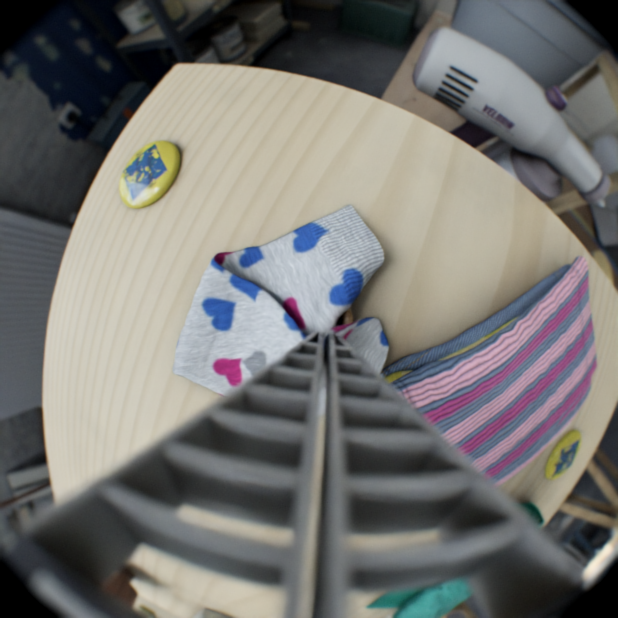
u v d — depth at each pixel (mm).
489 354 98
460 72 129
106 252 138
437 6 597
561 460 118
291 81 130
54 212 647
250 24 635
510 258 126
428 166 128
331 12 848
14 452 565
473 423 109
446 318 129
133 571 149
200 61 598
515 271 126
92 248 139
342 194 131
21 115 273
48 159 493
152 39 396
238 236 133
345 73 861
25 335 606
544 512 125
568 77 115
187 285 135
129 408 139
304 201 131
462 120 319
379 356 127
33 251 554
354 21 751
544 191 189
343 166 130
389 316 131
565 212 818
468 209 127
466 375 101
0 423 496
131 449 140
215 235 134
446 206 128
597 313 121
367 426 50
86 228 139
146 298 137
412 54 319
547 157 157
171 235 135
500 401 107
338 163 130
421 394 109
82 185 731
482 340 115
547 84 147
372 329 123
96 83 476
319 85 129
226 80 132
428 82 158
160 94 135
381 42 841
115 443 141
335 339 97
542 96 107
